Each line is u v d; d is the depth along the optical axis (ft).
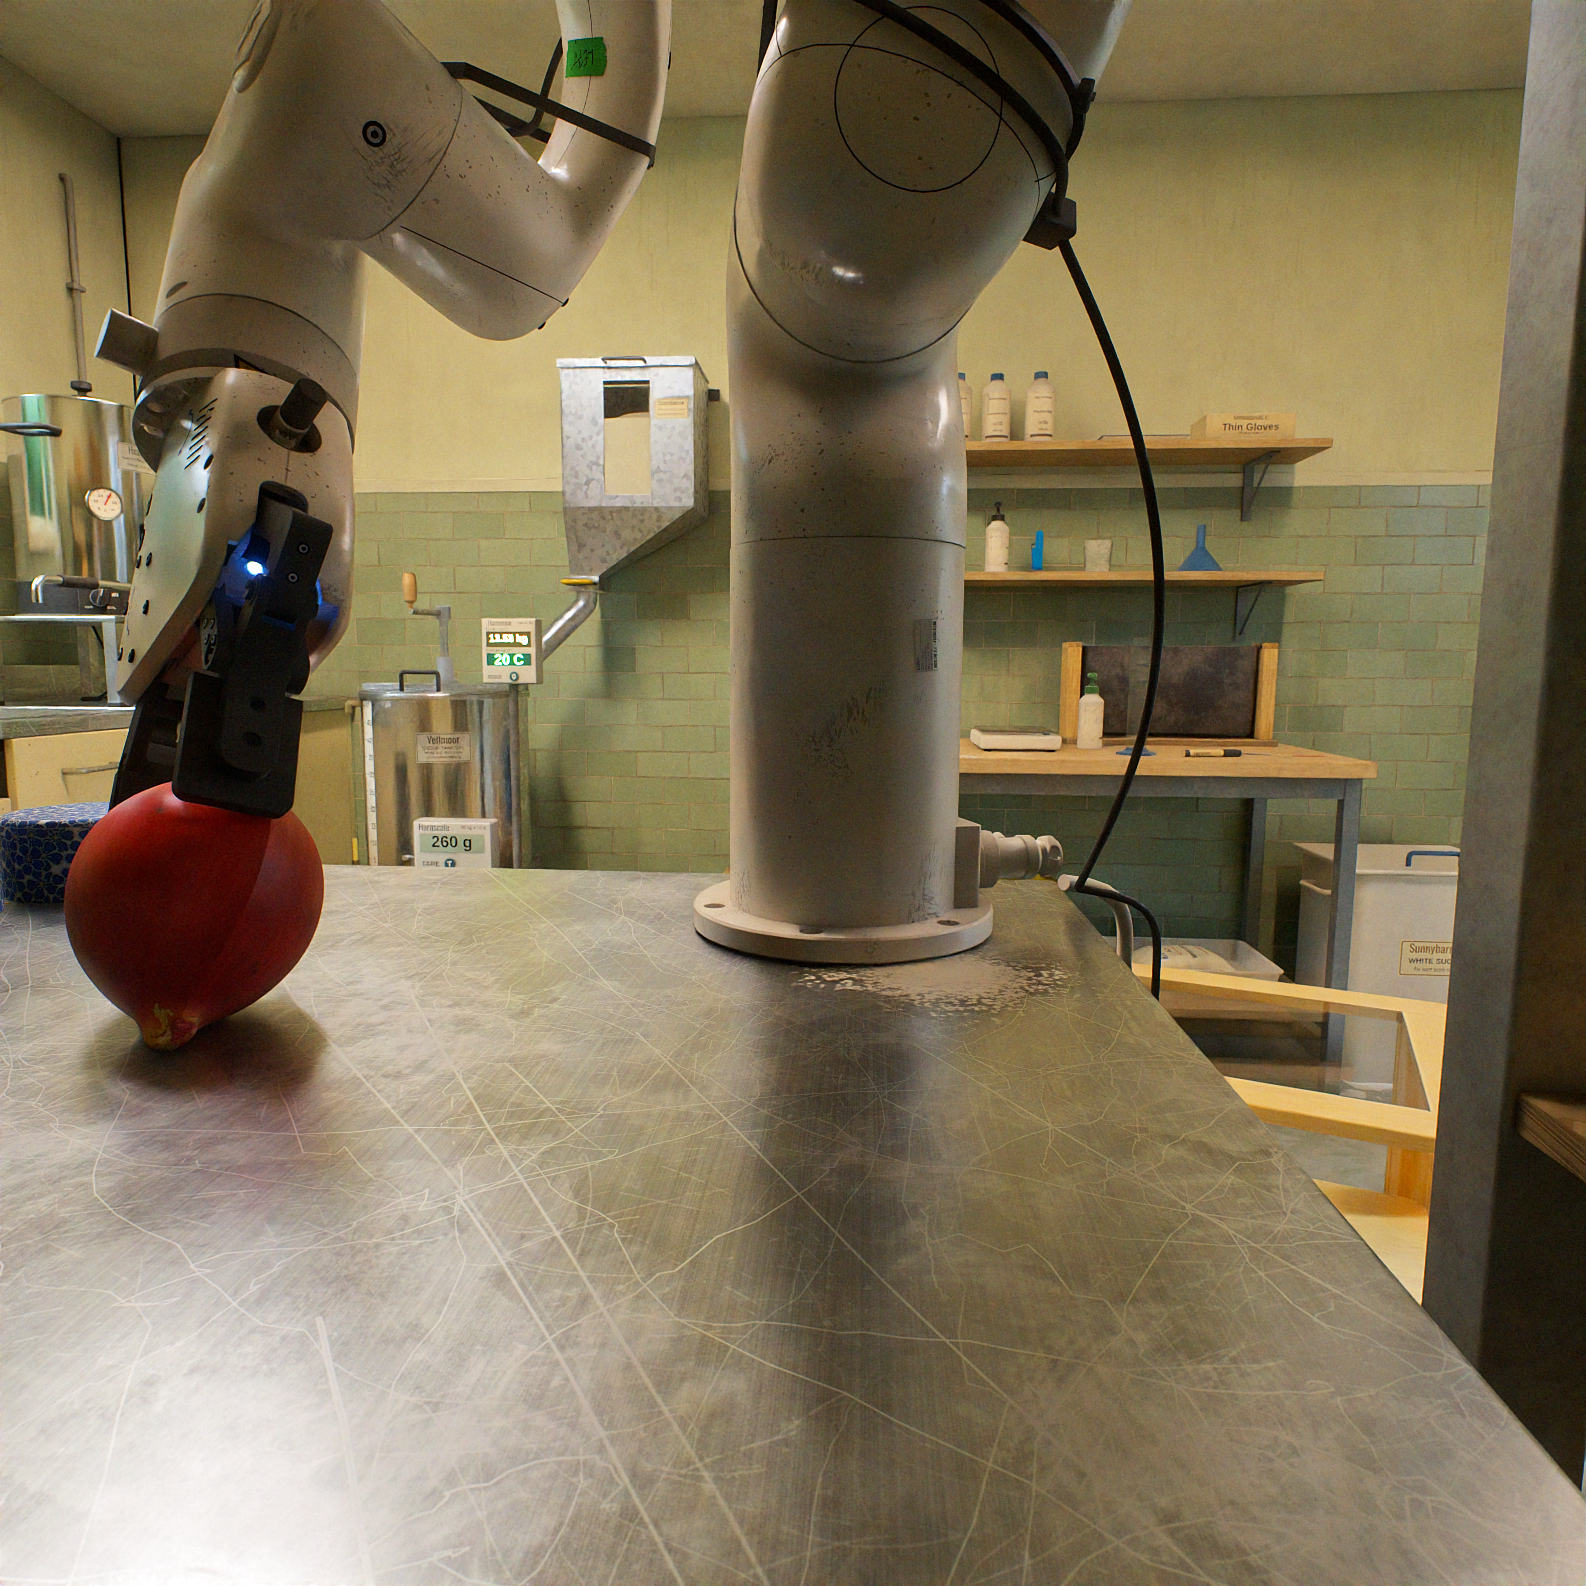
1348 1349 0.552
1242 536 9.080
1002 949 1.317
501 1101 0.855
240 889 0.974
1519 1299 1.073
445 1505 0.447
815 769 1.263
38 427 7.186
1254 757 7.679
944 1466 0.470
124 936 0.939
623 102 1.415
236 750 0.983
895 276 1.008
